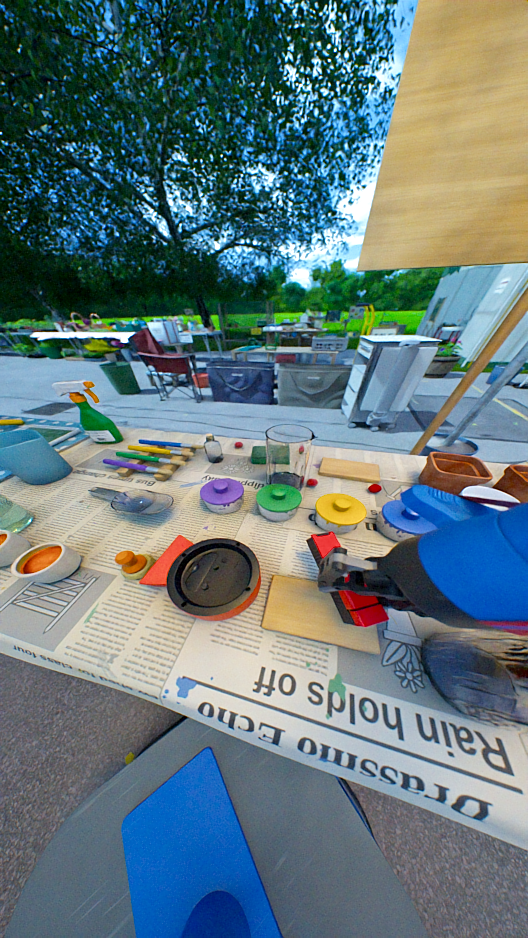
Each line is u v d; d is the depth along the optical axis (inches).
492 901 16.55
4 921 16.28
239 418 92.33
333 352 103.58
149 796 14.62
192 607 9.92
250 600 10.94
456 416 90.17
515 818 6.71
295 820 14.00
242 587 11.18
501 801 6.90
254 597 11.46
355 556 13.82
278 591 11.66
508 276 131.93
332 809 14.29
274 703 8.70
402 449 69.73
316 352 104.96
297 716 8.41
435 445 54.39
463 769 7.39
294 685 9.11
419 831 18.81
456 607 5.11
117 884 12.52
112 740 23.11
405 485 19.28
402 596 6.92
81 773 21.48
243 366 92.51
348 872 12.68
